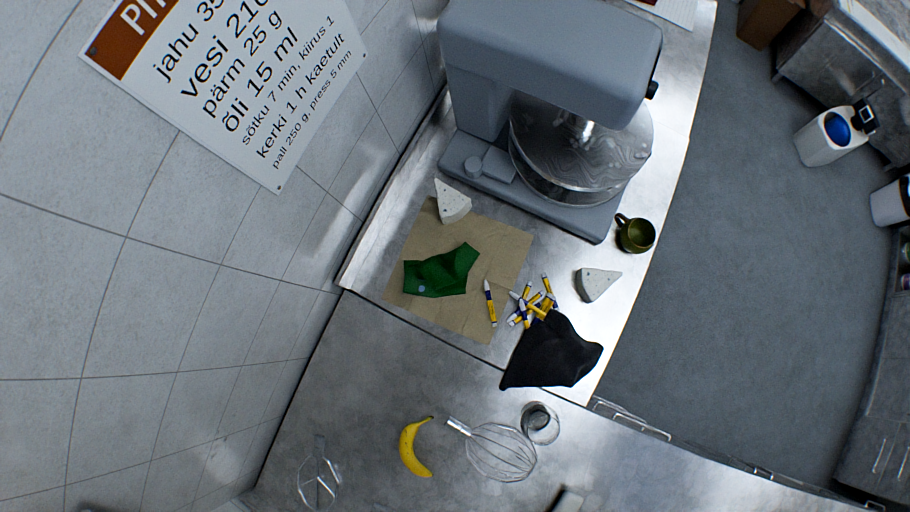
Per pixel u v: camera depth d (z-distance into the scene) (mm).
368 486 928
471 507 900
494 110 852
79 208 274
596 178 821
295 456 955
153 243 397
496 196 1028
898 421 1152
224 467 764
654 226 1009
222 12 335
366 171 892
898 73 1194
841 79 1546
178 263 454
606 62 565
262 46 422
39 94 184
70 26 184
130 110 292
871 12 1168
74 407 314
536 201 977
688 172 1946
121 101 277
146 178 351
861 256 1750
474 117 910
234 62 393
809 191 1866
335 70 592
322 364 1001
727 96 2021
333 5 498
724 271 1829
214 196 476
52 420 277
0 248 189
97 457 361
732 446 1640
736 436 1649
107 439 381
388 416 964
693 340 1778
